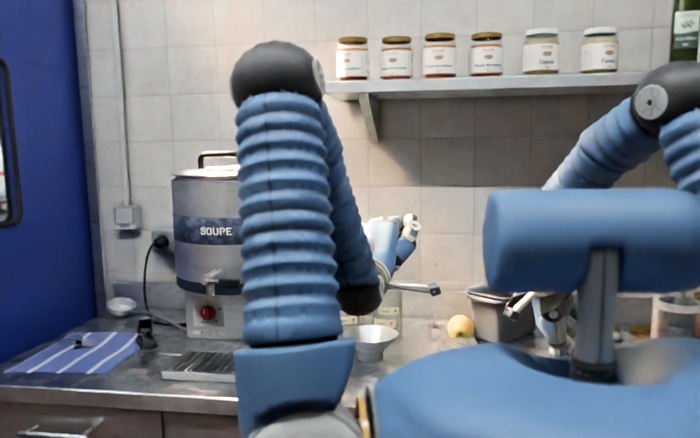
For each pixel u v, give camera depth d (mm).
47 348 1564
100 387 1309
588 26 1620
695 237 567
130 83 1855
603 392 507
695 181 724
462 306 1773
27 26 1670
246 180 654
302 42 1750
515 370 558
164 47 1820
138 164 1890
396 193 1771
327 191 673
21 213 1645
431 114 1721
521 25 1647
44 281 1751
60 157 1817
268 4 1750
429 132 1730
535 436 454
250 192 647
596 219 578
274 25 1756
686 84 736
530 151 1692
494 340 1558
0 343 1582
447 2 1669
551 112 1668
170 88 1836
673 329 1661
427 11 1681
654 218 574
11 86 1612
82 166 1926
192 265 1458
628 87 1450
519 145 1695
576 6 1617
